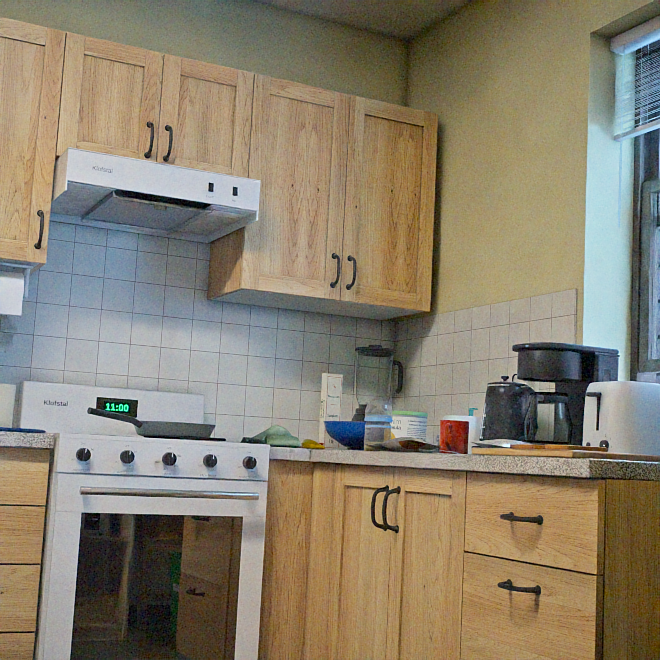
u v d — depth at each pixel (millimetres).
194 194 3271
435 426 3757
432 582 2573
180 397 3596
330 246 3619
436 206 3911
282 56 3972
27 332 3465
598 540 2054
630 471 2102
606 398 2506
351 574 2945
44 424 3388
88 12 3654
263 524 3058
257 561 3041
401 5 3903
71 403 3431
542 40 3421
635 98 3147
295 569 3154
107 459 2880
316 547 3139
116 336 3595
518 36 3545
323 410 3639
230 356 3773
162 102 3394
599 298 3135
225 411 3746
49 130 3224
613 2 3122
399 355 4037
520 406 3050
